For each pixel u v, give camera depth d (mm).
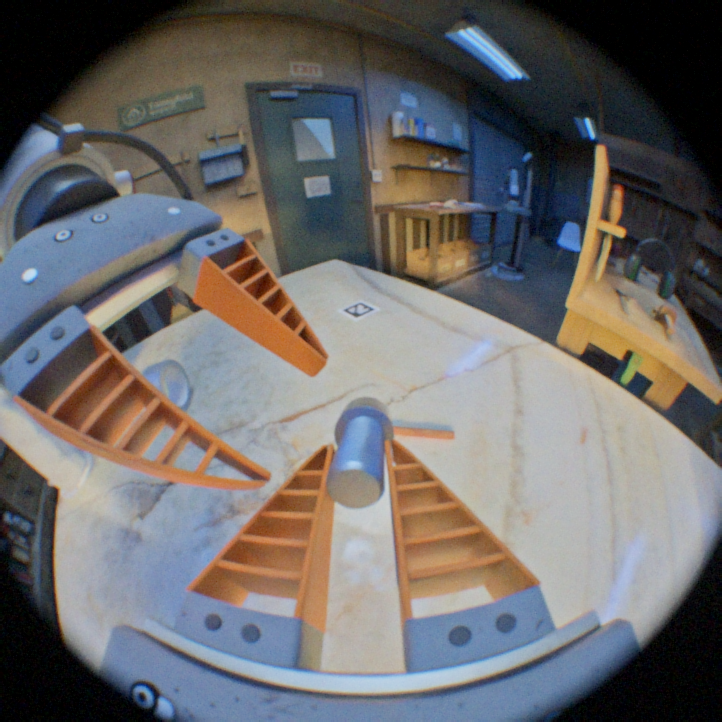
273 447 337
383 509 257
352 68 1150
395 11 566
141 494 267
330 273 891
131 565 176
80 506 223
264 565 61
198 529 237
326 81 1158
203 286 91
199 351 568
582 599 114
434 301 637
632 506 165
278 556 57
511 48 733
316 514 64
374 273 844
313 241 2004
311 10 528
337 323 589
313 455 93
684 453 167
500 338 484
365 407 114
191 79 663
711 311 596
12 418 131
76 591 104
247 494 280
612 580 111
